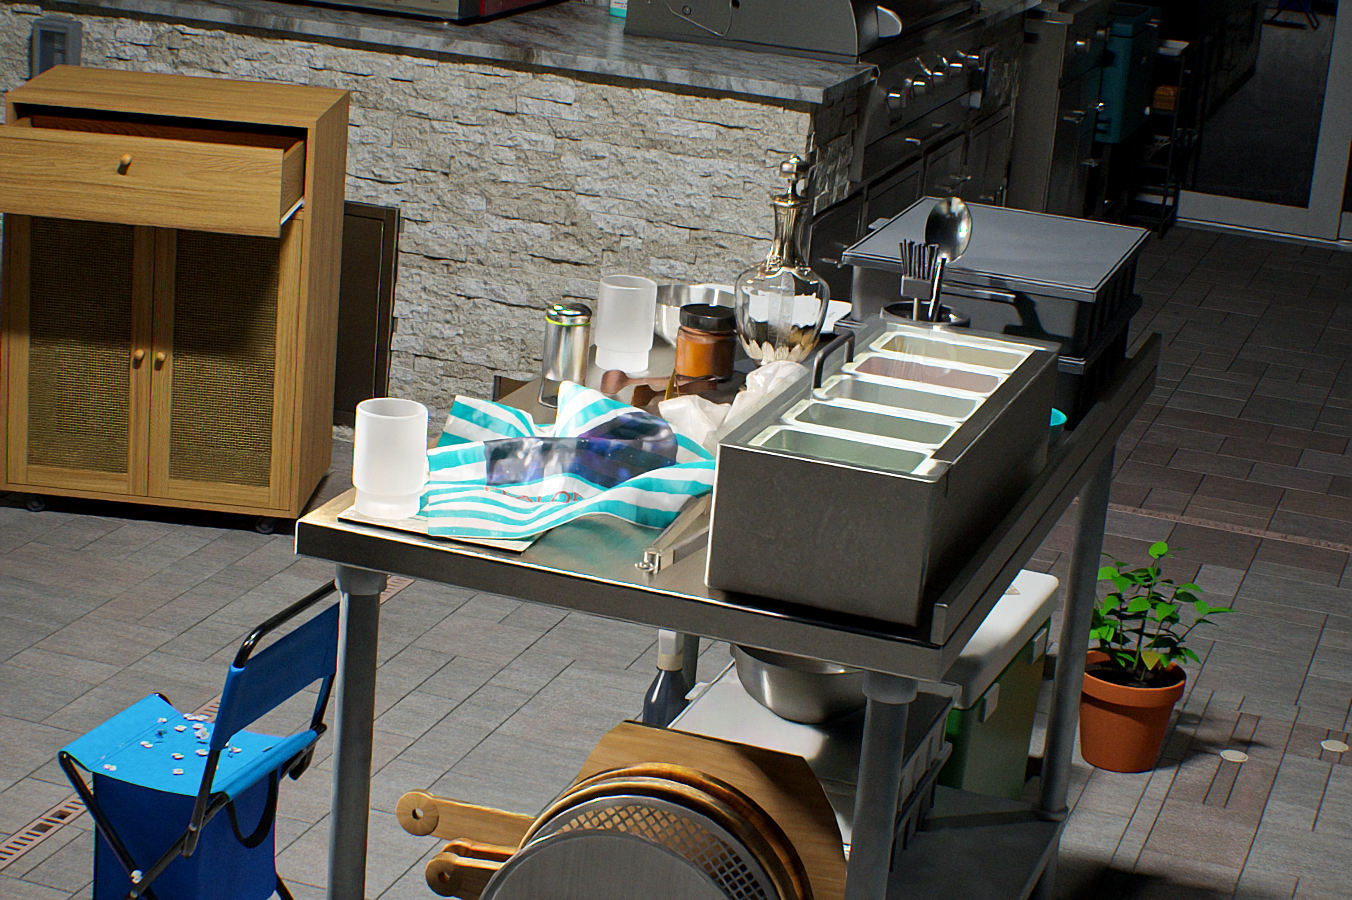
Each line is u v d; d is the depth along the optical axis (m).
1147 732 4.524
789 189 3.182
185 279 5.202
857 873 2.602
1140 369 3.429
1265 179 9.712
